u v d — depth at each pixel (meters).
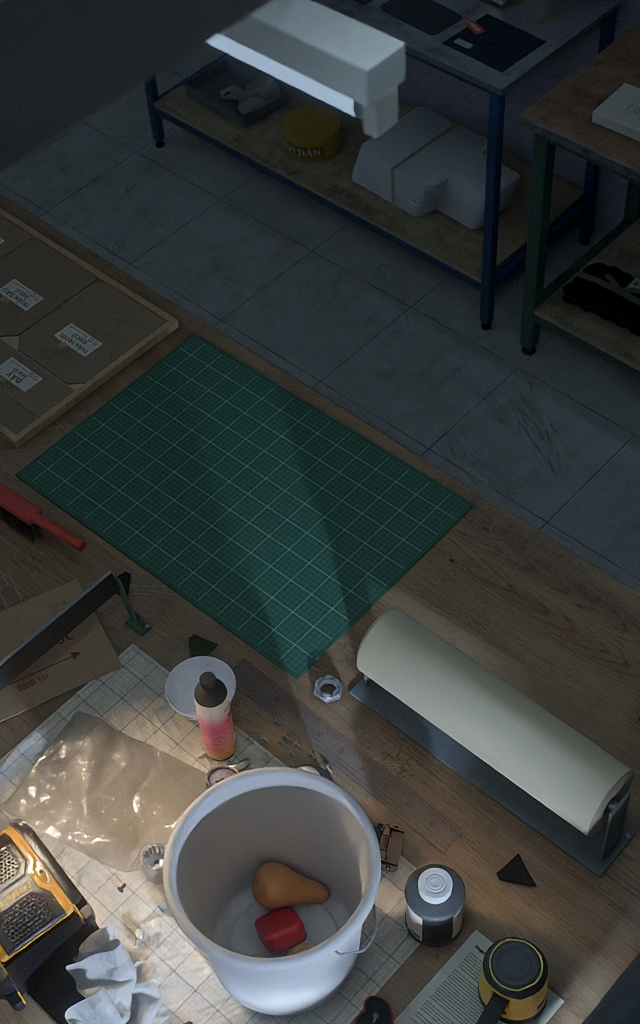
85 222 4.657
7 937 2.097
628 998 1.922
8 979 2.069
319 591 2.625
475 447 3.975
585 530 3.776
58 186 4.781
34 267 3.201
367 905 1.948
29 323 3.088
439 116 4.396
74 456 2.859
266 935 2.142
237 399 2.937
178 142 4.902
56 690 2.515
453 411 4.063
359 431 2.871
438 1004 2.141
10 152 0.791
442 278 4.412
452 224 4.291
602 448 3.952
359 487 2.776
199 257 4.523
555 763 2.178
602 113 3.524
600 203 4.428
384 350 4.227
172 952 2.209
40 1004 2.167
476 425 4.026
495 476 3.906
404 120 4.386
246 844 2.185
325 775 2.274
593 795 2.145
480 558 2.660
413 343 4.240
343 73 1.229
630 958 2.172
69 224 4.654
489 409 4.062
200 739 2.444
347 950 2.039
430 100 4.672
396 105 1.266
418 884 2.127
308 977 2.007
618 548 3.735
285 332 4.293
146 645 2.571
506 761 2.220
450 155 4.271
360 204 4.368
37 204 4.726
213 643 2.559
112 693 2.509
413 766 2.395
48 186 4.783
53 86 0.802
